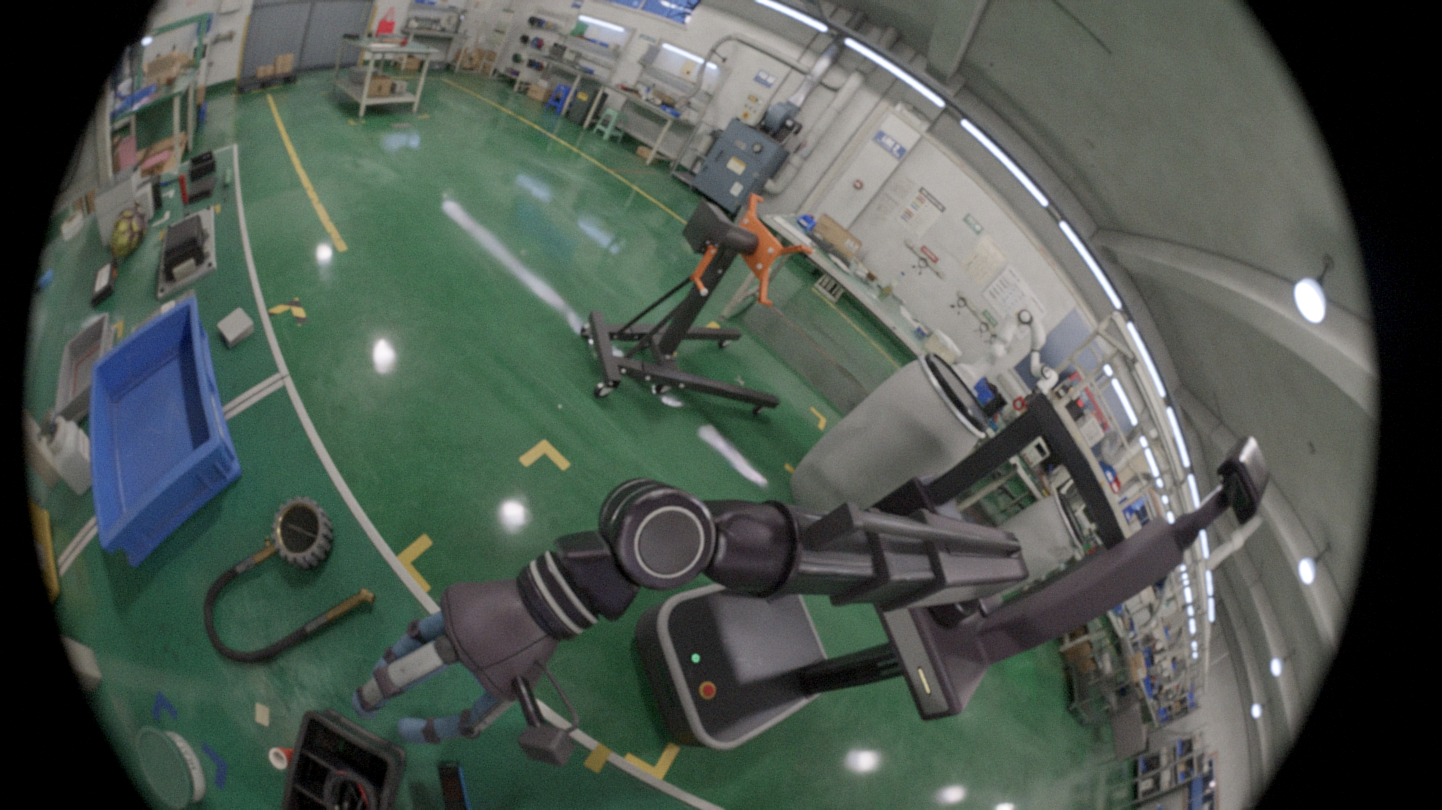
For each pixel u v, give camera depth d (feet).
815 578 0.931
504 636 0.601
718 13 11.758
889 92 11.106
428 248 5.405
